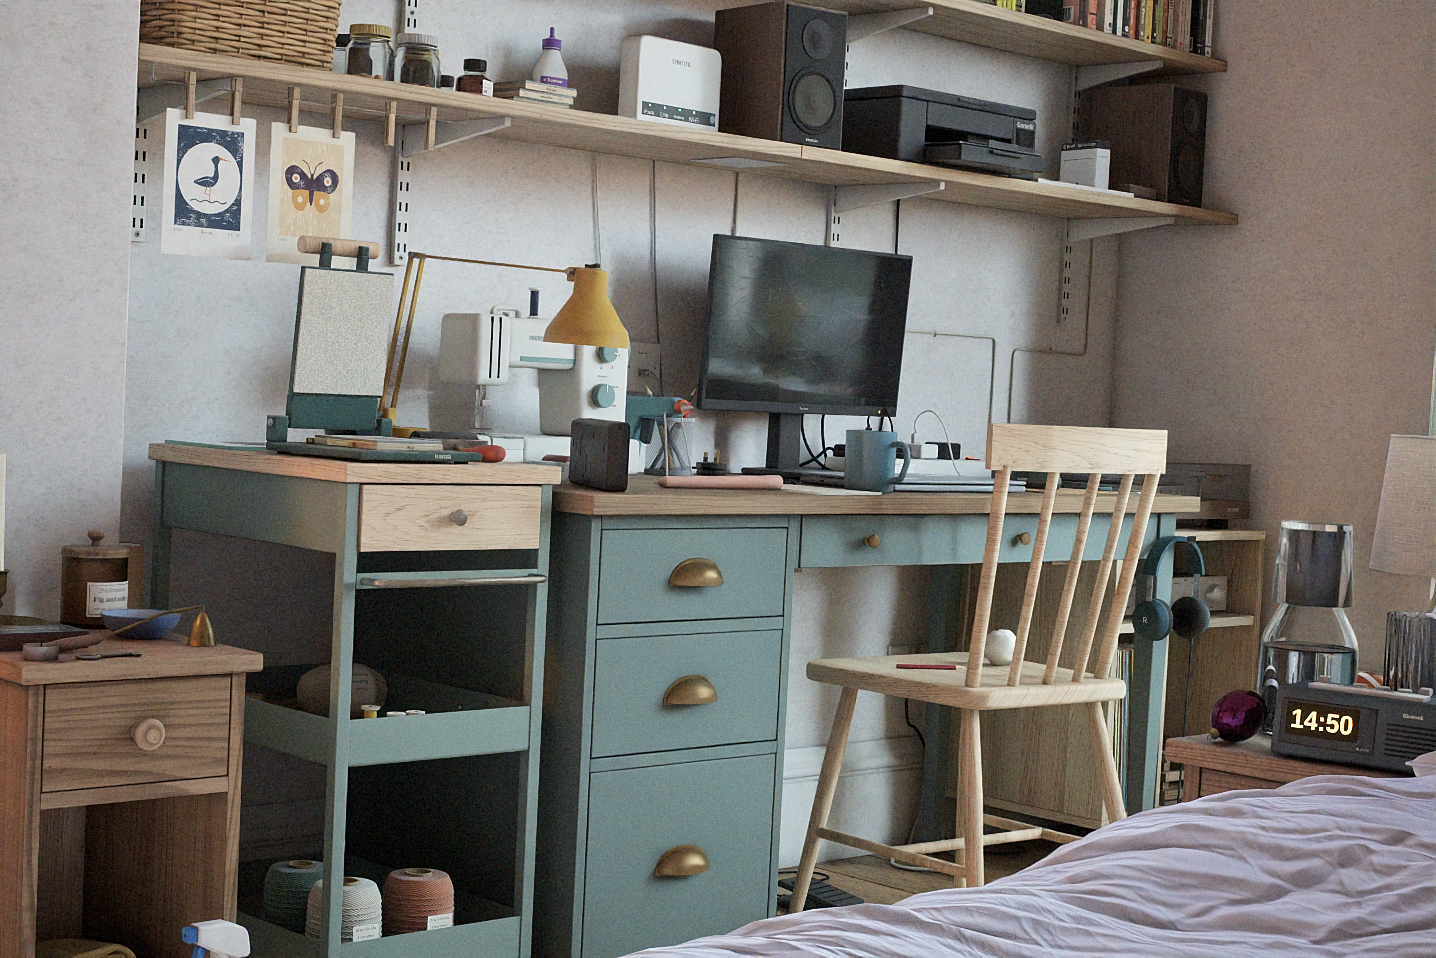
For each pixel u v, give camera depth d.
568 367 3.557
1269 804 1.356
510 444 3.435
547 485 3.058
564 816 3.119
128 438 3.246
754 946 1.073
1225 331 4.626
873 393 4.114
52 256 2.814
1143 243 4.776
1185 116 4.527
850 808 4.322
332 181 3.121
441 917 3.004
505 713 3.037
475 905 3.179
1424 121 4.300
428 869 3.050
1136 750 4.038
